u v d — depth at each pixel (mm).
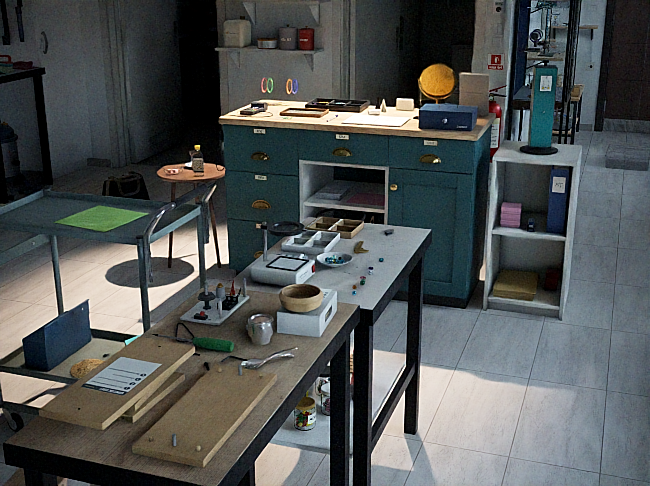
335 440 2389
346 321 2212
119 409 1701
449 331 4038
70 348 3271
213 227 4780
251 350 2053
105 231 2909
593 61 8173
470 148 3956
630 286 4561
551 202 4042
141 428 1722
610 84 8187
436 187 4077
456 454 3062
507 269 4537
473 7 8381
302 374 1936
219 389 1840
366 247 2811
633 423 3255
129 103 7013
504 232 4110
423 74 4333
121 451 1644
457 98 8015
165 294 4483
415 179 4091
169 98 7632
